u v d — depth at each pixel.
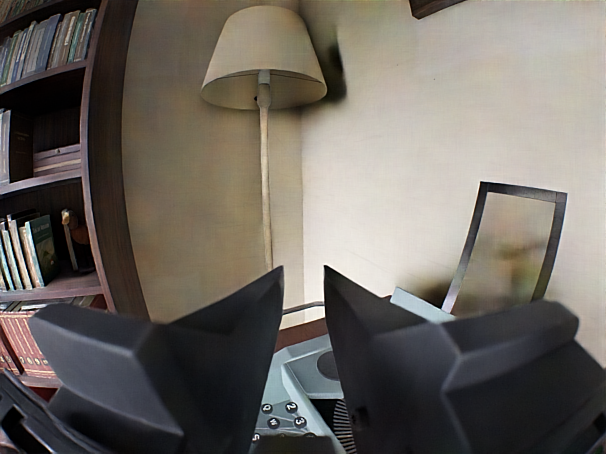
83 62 0.338
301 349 0.273
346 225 0.766
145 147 0.728
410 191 0.514
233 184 0.901
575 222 0.201
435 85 0.394
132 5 0.482
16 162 0.341
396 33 0.438
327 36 0.687
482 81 0.300
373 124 0.587
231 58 0.482
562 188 0.216
